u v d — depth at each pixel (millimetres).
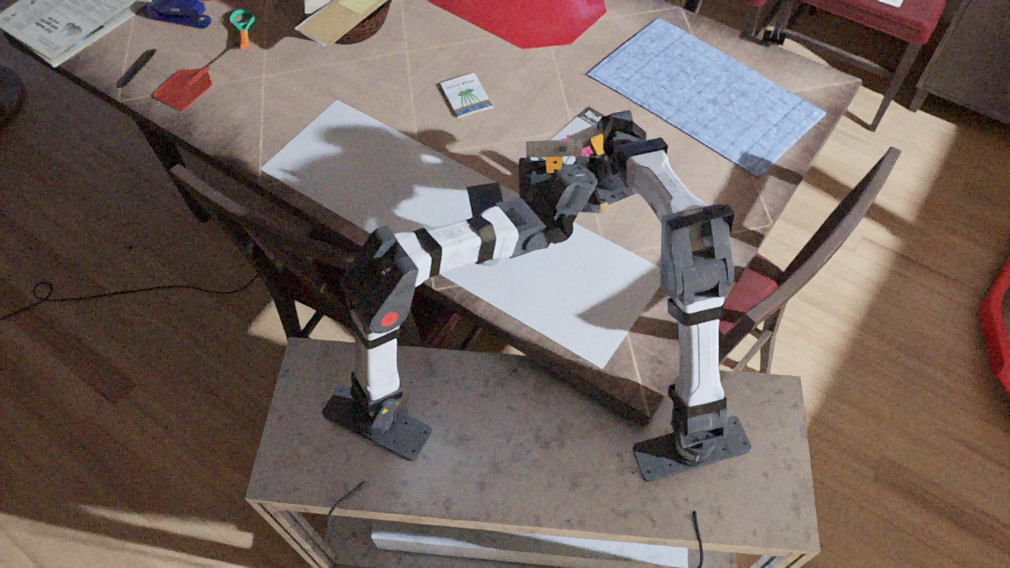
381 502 1322
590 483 1328
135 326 2333
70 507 2037
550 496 1318
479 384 1435
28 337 2324
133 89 1803
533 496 1319
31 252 2498
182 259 2462
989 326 2171
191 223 2539
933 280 2328
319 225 1586
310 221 1600
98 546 1979
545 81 1770
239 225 1642
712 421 1242
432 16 1906
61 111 2846
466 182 1614
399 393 1290
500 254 1153
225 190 2610
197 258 2462
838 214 1581
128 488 2060
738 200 1567
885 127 2668
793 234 2436
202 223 2537
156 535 1990
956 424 2080
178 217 2554
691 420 1232
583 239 1526
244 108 1755
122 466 2094
